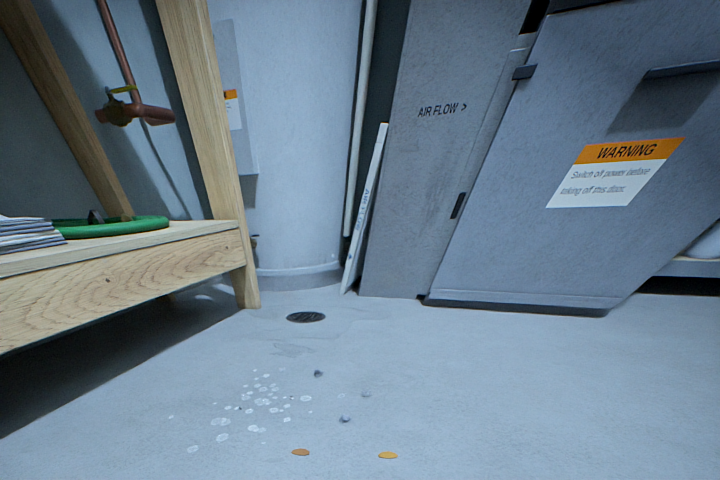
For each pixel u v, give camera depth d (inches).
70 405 19.43
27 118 21.16
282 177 27.93
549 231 22.07
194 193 35.74
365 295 34.37
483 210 22.27
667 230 19.95
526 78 16.49
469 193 21.93
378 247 29.18
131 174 28.71
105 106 23.65
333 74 23.07
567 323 25.79
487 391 18.36
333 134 26.38
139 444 16.06
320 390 19.37
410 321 27.90
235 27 19.97
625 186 18.84
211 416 17.73
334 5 20.20
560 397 17.52
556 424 15.69
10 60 19.42
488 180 20.72
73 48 21.72
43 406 19.49
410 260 29.25
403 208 25.63
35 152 22.24
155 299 36.99
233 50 20.78
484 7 16.21
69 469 14.84
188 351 25.09
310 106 24.04
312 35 20.89
